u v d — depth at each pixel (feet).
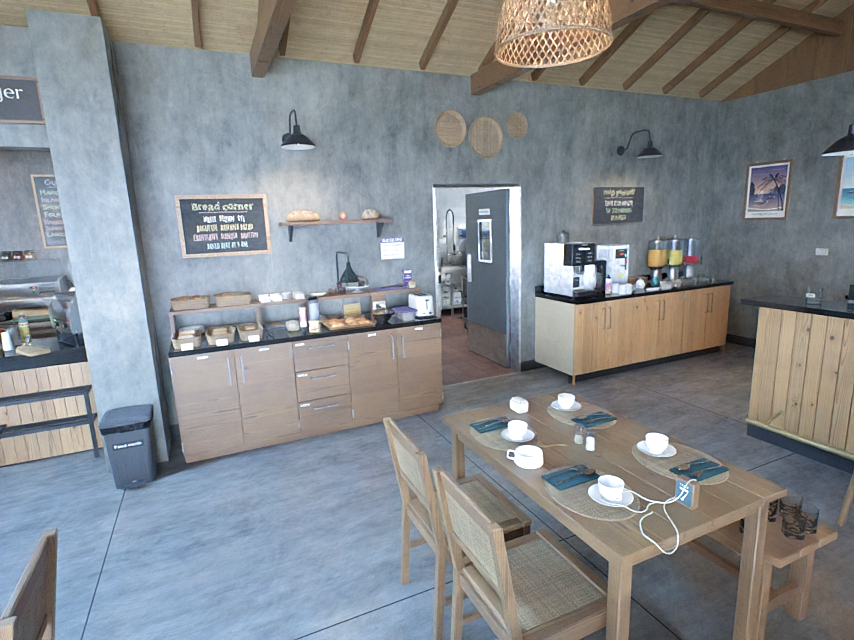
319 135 13.945
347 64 13.946
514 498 10.083
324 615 7.242
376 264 15.291
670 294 17.942
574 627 5.127
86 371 12.707
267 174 13.539
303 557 8.527
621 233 19.324
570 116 17.411
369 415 13.694
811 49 17.313
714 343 19.465
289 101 13.468
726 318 19.520
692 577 7.722
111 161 10.791
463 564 6.037
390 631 6.915
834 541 8.429
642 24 14.961
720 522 5.272
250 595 7.691
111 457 10.809
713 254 21.517
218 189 13.091
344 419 13.399
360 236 14.930
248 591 7.777
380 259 15.319
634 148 18.888
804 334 11.045
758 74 18.997
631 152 18.858
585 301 16.159
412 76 14.789
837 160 16.988
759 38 16.875
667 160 19.711
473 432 7.518
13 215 17.834
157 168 12.430
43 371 12.320
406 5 12.443
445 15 12.731
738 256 20.520
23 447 12.406
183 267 13.047
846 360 10.363
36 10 9.859
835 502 9.538
